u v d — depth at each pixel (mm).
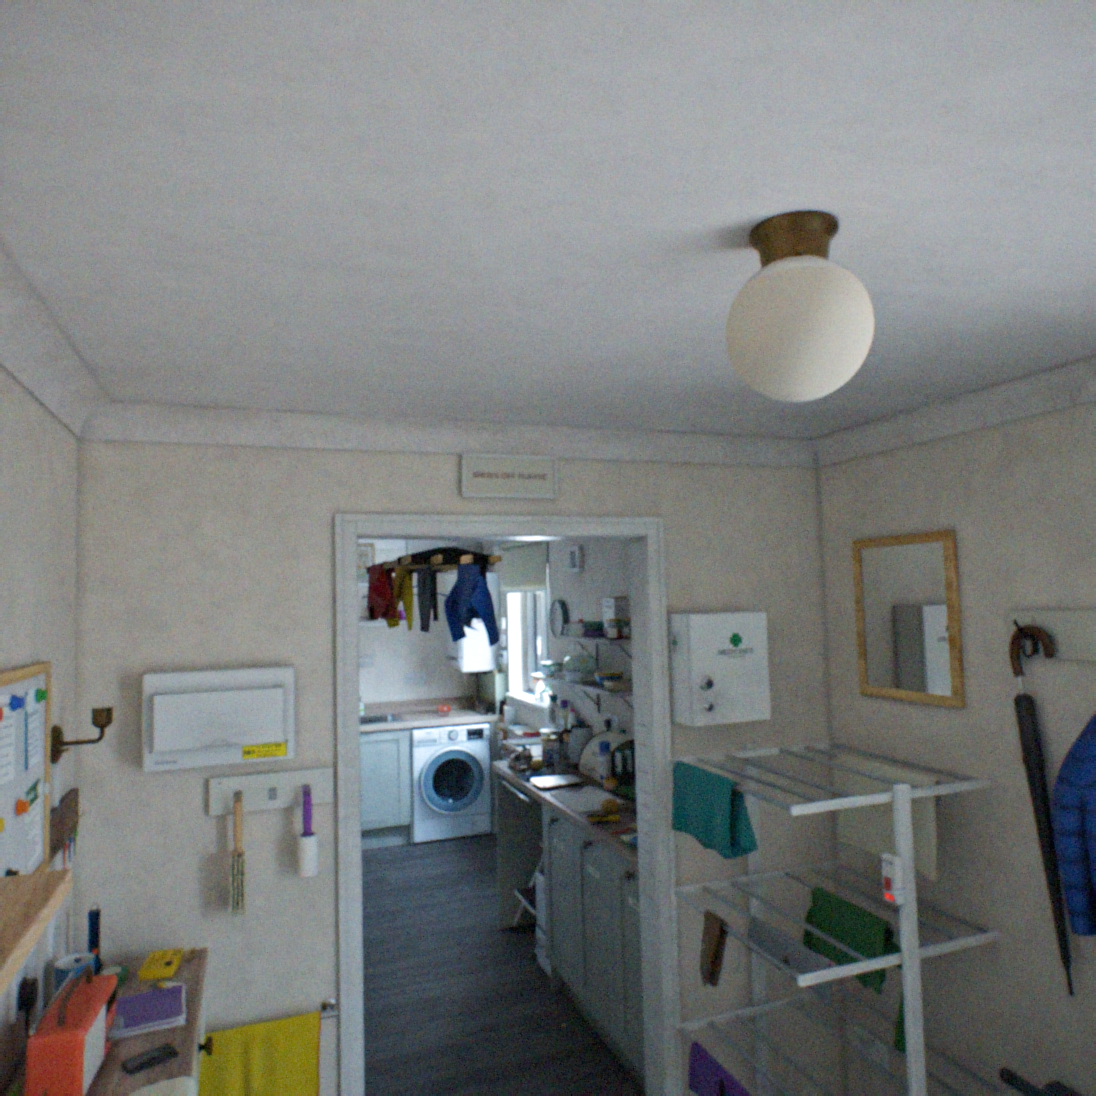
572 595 5014
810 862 2713
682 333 1589
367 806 5908
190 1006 1699
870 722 2591
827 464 2769
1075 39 759
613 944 3026
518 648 6283
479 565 3437
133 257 1178
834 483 2748
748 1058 2240
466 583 3571
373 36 730
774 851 2667
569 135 896
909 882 1953
